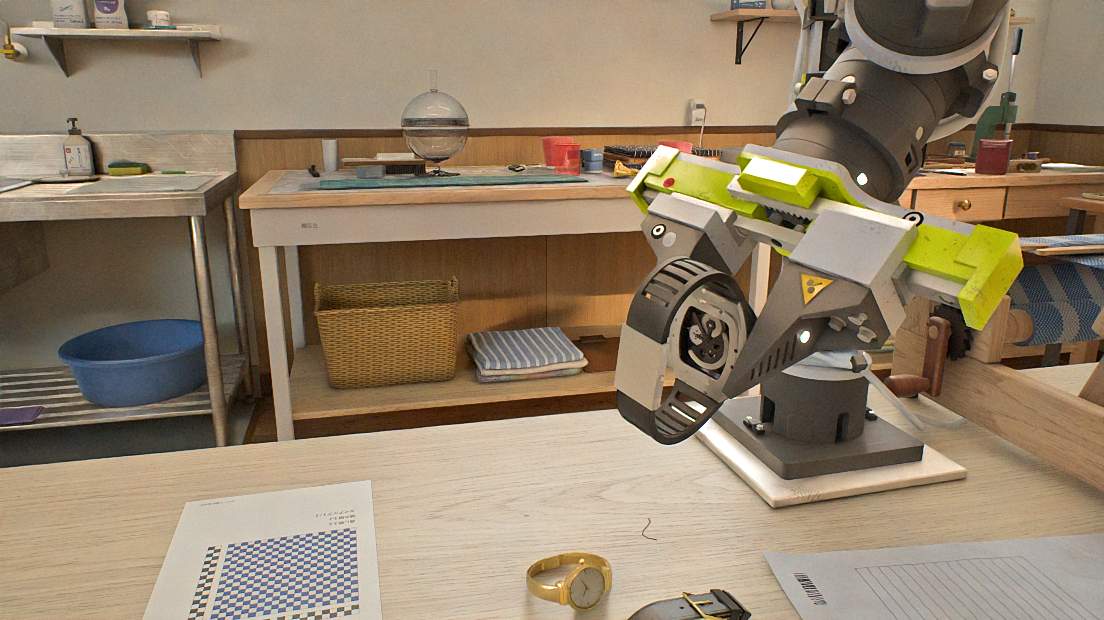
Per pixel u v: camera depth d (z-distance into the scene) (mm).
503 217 2067
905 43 314
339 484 660
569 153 2427
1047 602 508
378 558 556
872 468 671
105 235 2485
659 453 719
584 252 2889
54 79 2340
